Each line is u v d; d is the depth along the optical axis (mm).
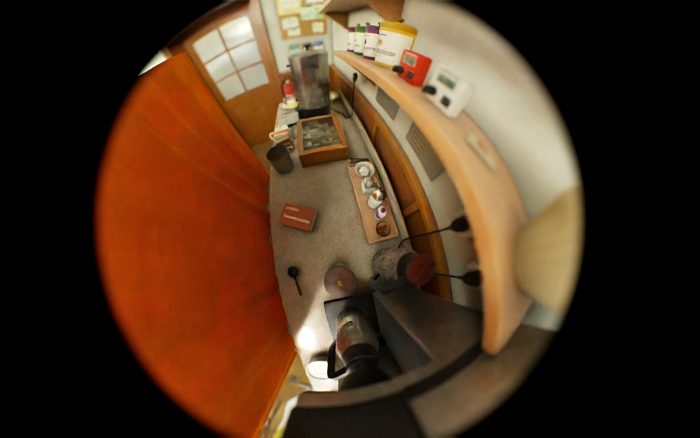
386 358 298
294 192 634
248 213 500
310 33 449
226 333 198
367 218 591
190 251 188
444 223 328
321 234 578
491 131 115
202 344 118
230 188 382
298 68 400
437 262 334
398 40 108
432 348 114
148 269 72
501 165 106
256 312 362
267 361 280
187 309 128
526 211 85
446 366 71
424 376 74
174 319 87
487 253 82
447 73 78
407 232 521
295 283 519
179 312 106
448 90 95
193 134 191
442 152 120
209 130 257
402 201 552
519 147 73
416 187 393
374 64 197
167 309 84
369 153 700
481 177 94
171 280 115
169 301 96
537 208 64
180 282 135
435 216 365
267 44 439
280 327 448
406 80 156
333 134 674
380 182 627
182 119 140
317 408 56
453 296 291
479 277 164
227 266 299
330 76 968
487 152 99
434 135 122
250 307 351
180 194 174
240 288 334
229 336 200
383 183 628
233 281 313
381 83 171
